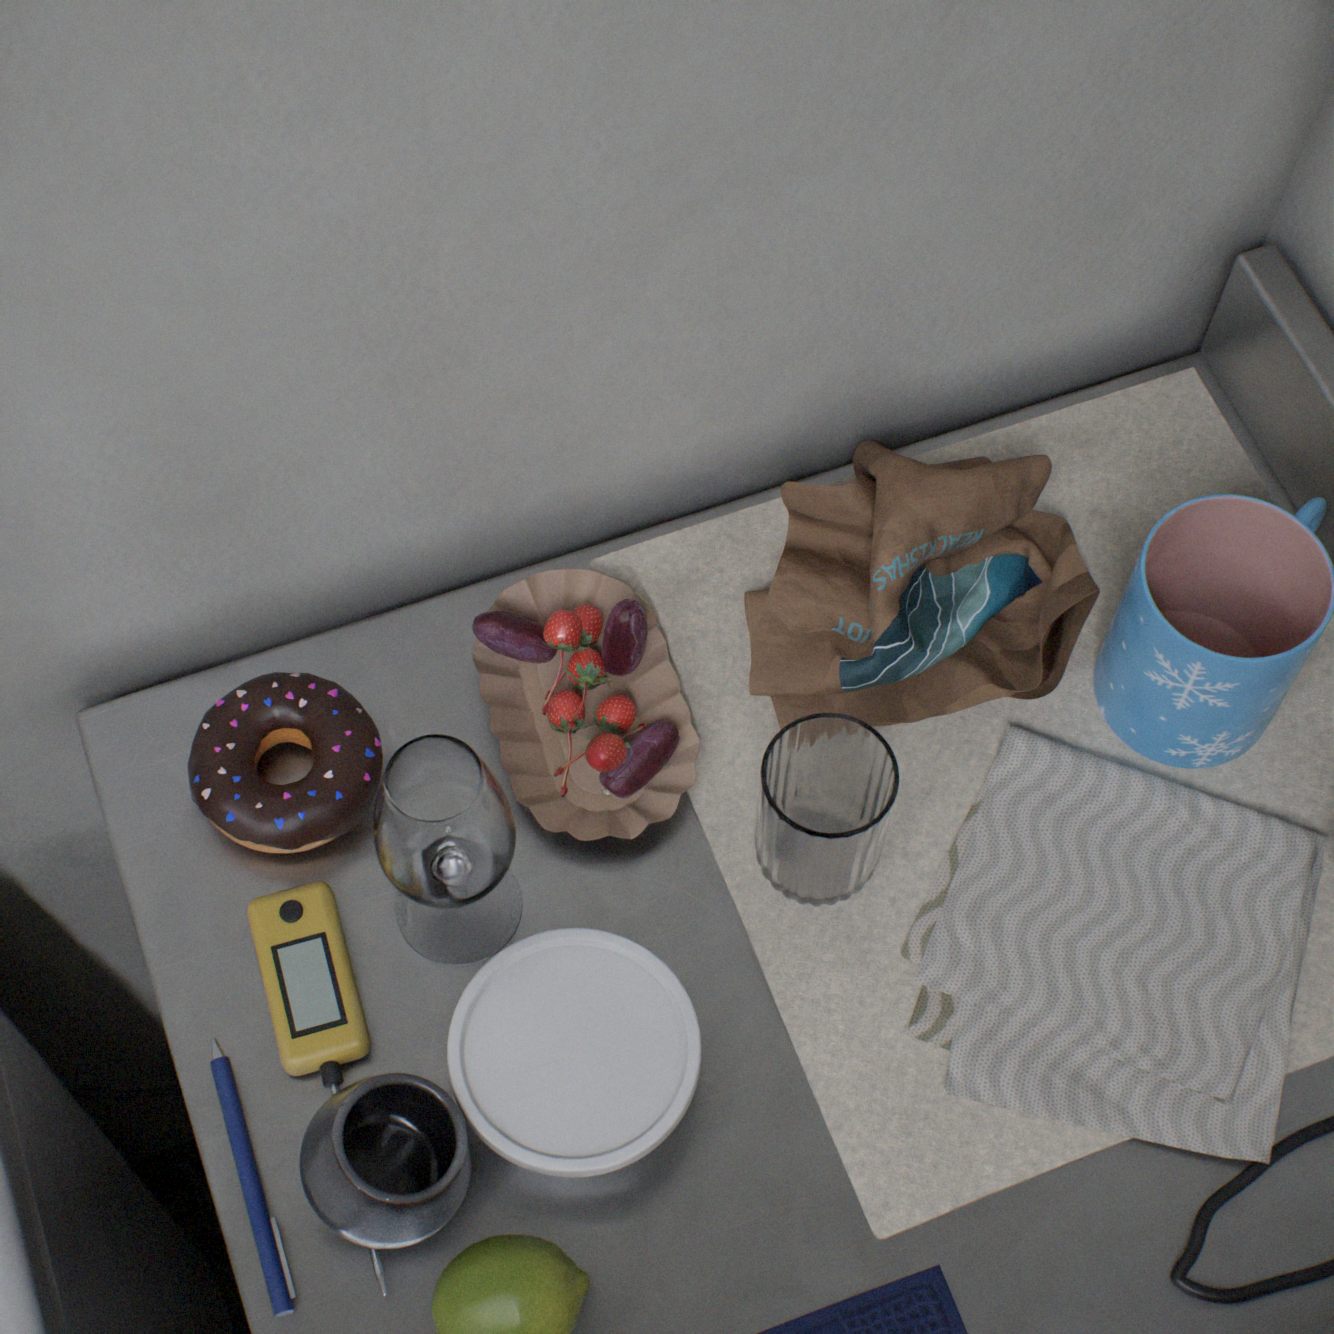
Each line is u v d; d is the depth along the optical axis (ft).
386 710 3.706
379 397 3.339
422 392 3.370
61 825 4.145
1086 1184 3.335
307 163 2.837
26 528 3.293
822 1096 3.384
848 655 3.641
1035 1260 3.279
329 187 2.892
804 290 3.519
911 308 3.685
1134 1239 3.296
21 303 2.864
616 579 3.823
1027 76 3.249
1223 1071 3.387
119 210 2.783
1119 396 4.023
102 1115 5.563
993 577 3.717
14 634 3.527
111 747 3.666
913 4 3.012
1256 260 3.819
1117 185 3.594
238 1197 3.308
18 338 2.921
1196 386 4.036
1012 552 3.736
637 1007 3.306
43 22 2.479
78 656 3.655
